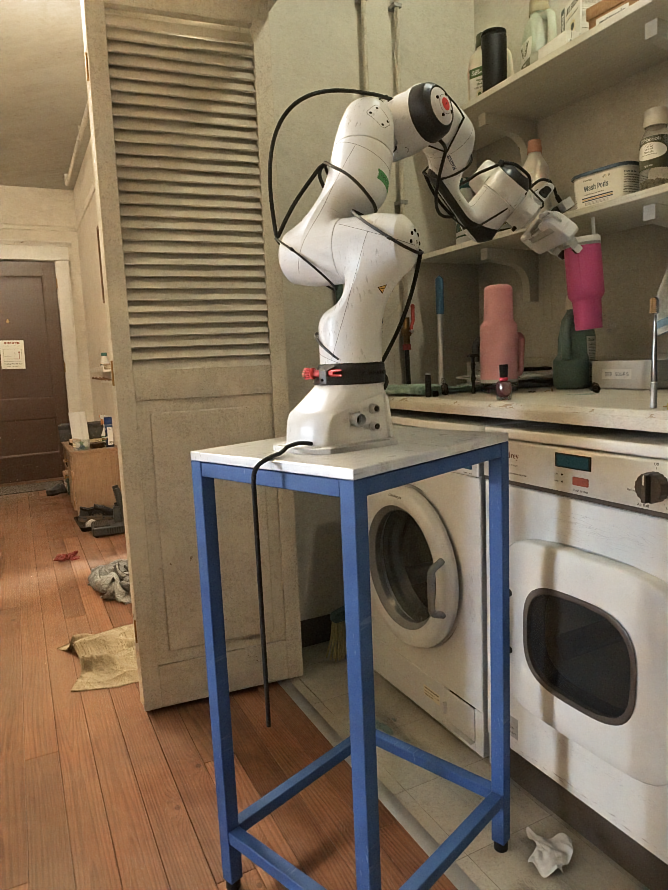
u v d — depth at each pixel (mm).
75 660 2224
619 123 1825
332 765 1397
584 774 1257
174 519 1821
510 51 2174
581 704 1204
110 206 1667
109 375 4735
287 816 1410
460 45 2302
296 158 2063
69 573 3196
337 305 1063
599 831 1243
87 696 1972
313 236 1067
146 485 1788
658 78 1704
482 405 1448
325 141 2103
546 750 1349
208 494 1106
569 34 1641
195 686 1894
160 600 1837
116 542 3739
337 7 2075
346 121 1114
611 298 1911
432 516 1604
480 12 2284
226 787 1173
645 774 1082
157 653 1850
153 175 1707
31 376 5916
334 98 2102
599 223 1732
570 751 1286
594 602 1146
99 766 1617
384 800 1445
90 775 1582
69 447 4590
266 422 1899
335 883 1221
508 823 1272
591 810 1257
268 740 1702
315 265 1075
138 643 1817
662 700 1037
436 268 2349
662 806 1099
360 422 1046
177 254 1762
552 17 1790
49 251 5851
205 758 1634
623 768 1124
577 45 1580
